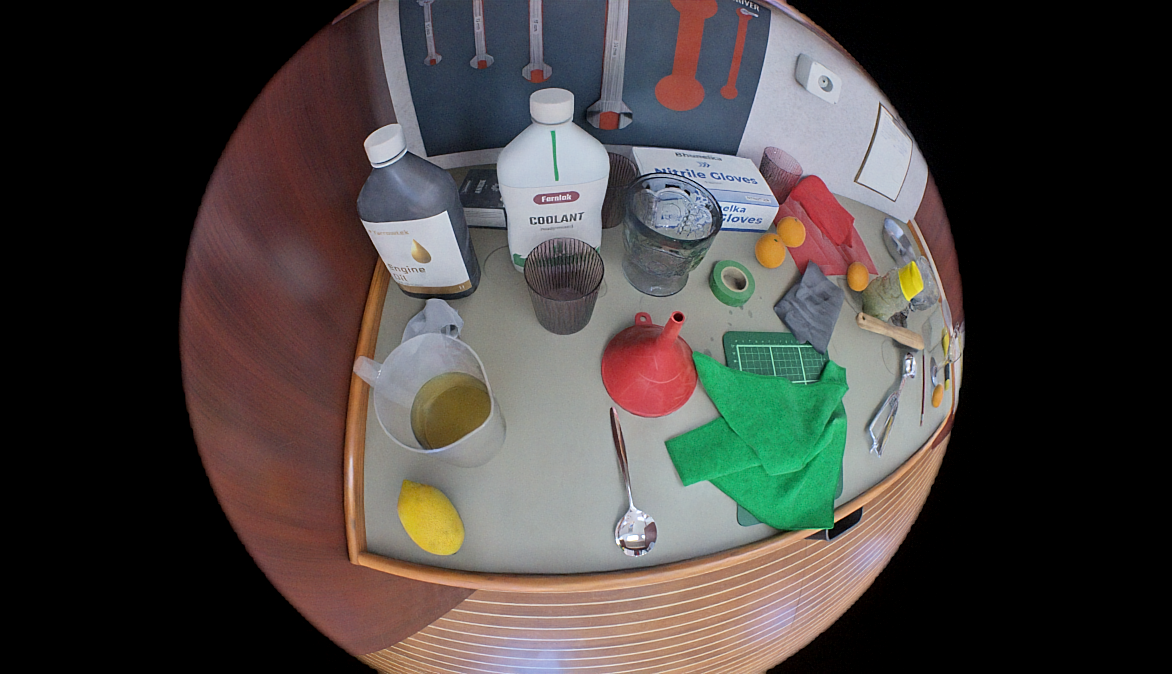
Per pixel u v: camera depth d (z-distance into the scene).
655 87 0.440
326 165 0.295
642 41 0.364
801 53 0.306
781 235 0.490
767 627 0.798
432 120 0.467
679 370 0.367
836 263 0.503
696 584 0.962
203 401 0.111
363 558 0.277
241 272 0.178
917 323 0.456
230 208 0.142
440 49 0.350
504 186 0.340
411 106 0.448
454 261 0.385
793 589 0.882
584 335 0.433
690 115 0.483
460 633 0.848
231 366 0.164
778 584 0.912
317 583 0.189
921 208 0.512
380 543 0.309
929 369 0.406
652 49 0.376
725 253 0.496
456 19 0.305
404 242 0.347
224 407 0.145
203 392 0.114
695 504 0.343
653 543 0.317
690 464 0.356
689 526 0.332
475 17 0.305
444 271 0.395
